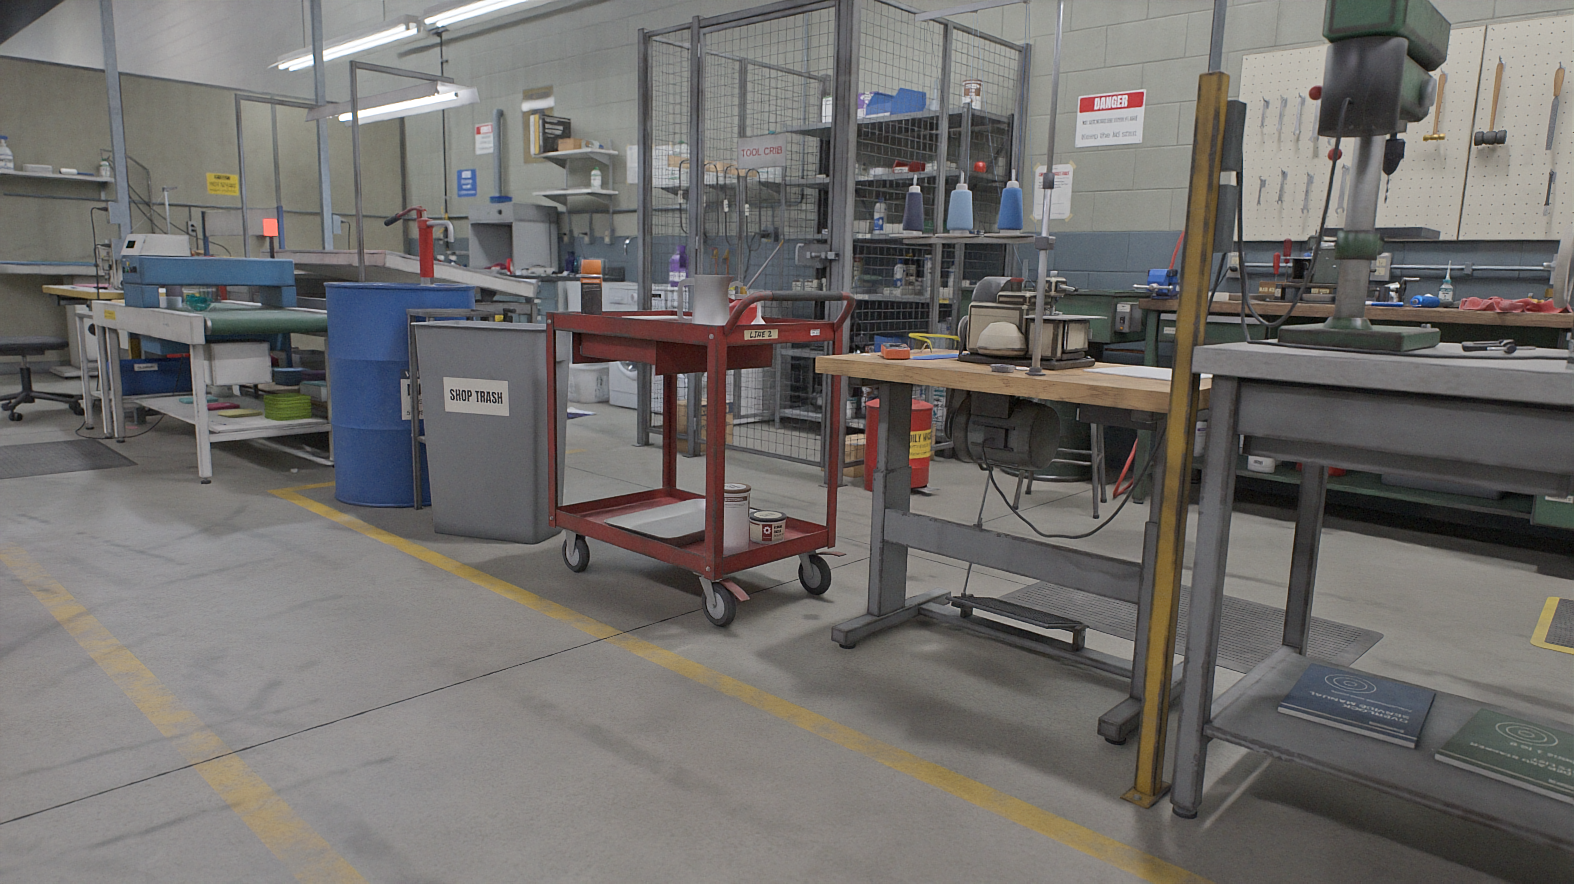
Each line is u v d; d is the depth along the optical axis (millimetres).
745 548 2841
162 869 1577
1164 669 1826
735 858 1647
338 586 2972
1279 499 4534
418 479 3905
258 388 5800
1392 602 3086
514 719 2131
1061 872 1632
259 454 4949
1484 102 3932
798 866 1630
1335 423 1579
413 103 5166
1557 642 2744
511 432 3409
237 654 2441
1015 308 2349
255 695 2214
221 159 8806
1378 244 1710
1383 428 1534
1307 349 1697
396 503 3942
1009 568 2368
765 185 6371
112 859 1599
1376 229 1780
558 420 3522
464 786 1852
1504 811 1495
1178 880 1619
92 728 2040
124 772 1869
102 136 8146
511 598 2906
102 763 1900
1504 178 3914
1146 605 2138
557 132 7912
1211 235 1709
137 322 4569
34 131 7817
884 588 2657
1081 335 2368
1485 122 3936
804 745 2048
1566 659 2644
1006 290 2422
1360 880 1632
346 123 5877
